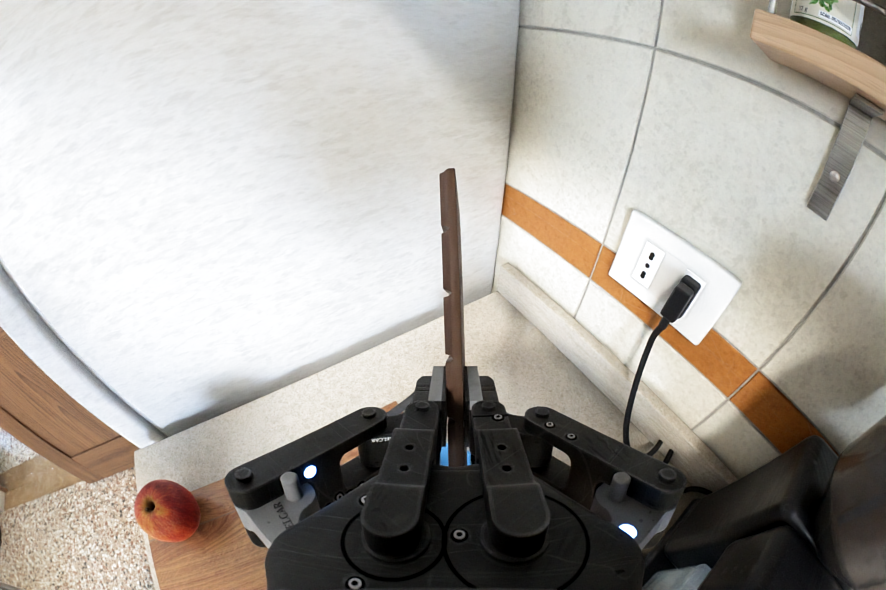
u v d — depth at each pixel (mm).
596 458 83
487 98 320
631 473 74
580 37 235
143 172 188
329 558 54
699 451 266
